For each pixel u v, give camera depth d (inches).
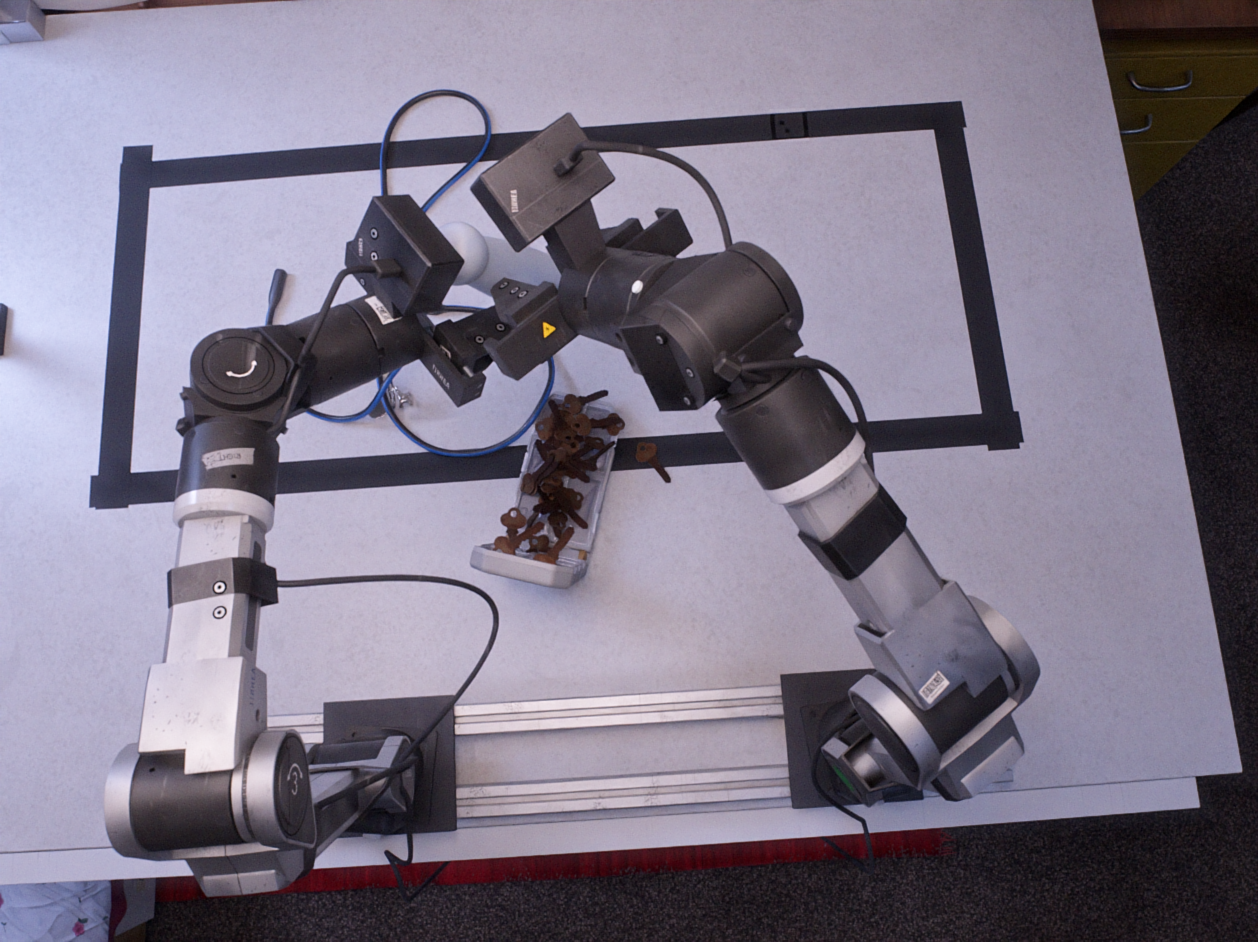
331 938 69.08
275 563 39.42
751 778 36.55
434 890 69.89
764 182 43.51
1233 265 81.66
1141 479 40.55
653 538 39.80
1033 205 43.39
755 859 70.44
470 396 26.85
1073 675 38.69
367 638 38.77
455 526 39.84
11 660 38.43
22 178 43.25
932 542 39.87
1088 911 69.93
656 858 70.40
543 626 38.95
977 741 22.06
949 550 39.80
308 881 69.76
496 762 37.74
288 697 38.22
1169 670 38.76
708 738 38.02
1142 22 53.33
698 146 43.89
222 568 21.56
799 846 70.68
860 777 29.10
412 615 39.00
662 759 37.82
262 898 69.64
